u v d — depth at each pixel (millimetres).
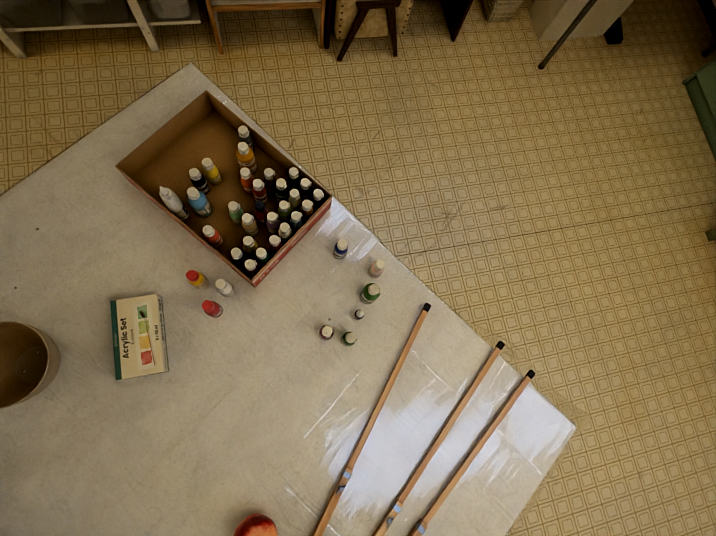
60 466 899
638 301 2079
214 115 1136
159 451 936
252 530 858
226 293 985
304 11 2143
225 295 1003
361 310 1027
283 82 2030
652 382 1991
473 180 2081
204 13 2044
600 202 2176
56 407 923
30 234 995
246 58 2026
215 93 1156
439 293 1915
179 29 2002
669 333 2067
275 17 2106
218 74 1982
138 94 1894
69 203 1026
